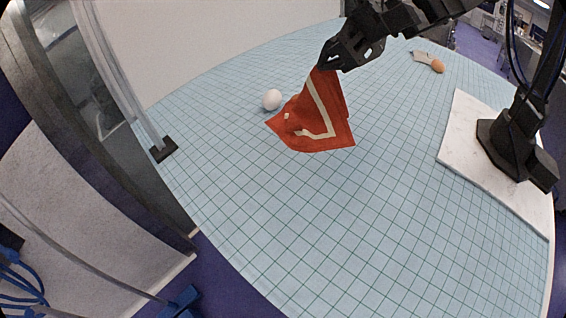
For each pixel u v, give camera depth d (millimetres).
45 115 269
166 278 928
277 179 357
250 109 490
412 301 206
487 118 397
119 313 715
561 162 507
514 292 150
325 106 390
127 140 1756
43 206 323
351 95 493
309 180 349
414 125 410
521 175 263
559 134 545
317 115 408
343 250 270
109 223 561
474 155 328
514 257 187
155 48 489
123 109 493
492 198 270
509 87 534
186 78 629
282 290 243
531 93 171
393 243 264
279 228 301
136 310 791
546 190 219
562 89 495
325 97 375
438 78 544
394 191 317
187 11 493
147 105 566
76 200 428
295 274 256
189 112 518
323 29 876
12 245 211
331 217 304
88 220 483
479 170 304
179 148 432
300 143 389
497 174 290
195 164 397
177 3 452
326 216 306
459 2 121
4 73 123
